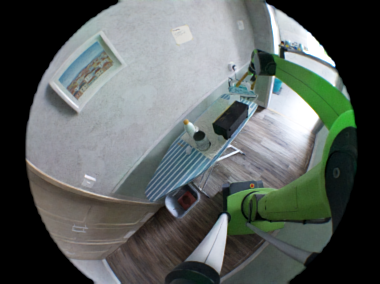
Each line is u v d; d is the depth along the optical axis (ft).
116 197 2.564
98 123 1.472
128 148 2.187
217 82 2.954
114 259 3.701
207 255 0.322
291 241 1.477
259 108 5.735
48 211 0.796
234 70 2.922
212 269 0.220
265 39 2.372
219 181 4.628
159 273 2.986
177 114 2.657
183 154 2.524
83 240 1.999
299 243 1.119
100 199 2.115
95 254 2.834
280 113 5.039
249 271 1.732
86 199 1.834
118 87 1.413
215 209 4.090
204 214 4.126
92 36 0.514
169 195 4.286
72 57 0.511
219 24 1.629
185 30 1.404
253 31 2.373
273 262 1.335
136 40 1.081
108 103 1.438
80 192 1.600
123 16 0.580
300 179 0.461
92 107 1.263
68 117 0.997
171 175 2.359
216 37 1.900
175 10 0.937
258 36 2.458
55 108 0.730
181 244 3.689
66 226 1.333
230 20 1.639
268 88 4.428
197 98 2.804
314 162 2.883
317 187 0.255
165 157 2.662
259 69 0.927
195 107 2.945
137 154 2.442
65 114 0.932
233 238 3.237
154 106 2.111
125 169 2.389
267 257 1.768
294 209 0.413
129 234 4.188
